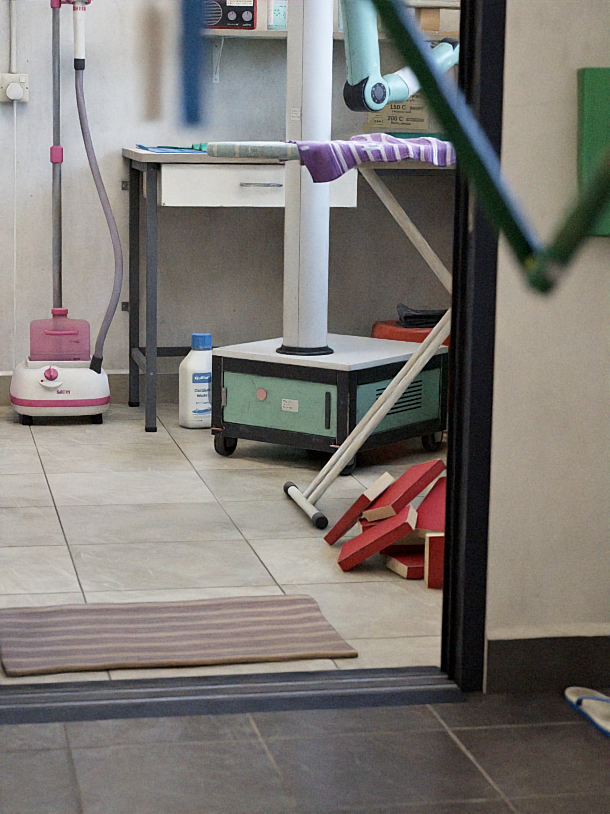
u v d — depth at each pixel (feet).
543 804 8.716
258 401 16.609
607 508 10.305
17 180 19.232
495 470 10.140
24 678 10.461
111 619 11.588
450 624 10.427
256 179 17.881
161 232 19.610
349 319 20.163
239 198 17.879
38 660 10.723
